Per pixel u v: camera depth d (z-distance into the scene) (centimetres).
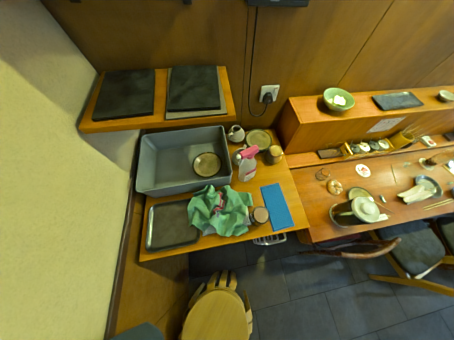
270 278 128.2
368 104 80.6
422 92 88.8
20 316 27.3
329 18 51.9
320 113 75.0
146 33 46.8
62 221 36.2
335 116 74.7
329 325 116.4
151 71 53.0
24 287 28.3
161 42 49.4
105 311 44.4
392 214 85.8
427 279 134.7
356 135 91.2
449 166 102.8
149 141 76.6
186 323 75.1
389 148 99.2
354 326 117.0
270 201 73.8
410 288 130.8
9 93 29.8
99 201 47.4
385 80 81.2
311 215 82.8
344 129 82.7
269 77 67.4
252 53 54.9
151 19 44.3
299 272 131.4
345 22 53.9
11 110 29.7
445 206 90.1
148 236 62.9
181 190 69.0
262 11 47.2
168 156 82.3
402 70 77.3
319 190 90.1
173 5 42.6
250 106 80.2
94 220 44.8
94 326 40.5
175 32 47.8
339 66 68.8
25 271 28.7
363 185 93.5
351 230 80.3
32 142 32.4
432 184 95.7
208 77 52.3
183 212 69.0
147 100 46.1
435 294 129.8
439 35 64.4
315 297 123.9
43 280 31.2
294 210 72.7
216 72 53.9
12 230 27.7
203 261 131.0
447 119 94.2
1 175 27.2
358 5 50.2
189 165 80.5
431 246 106.0
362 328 116.7
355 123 79.4
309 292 125.3
